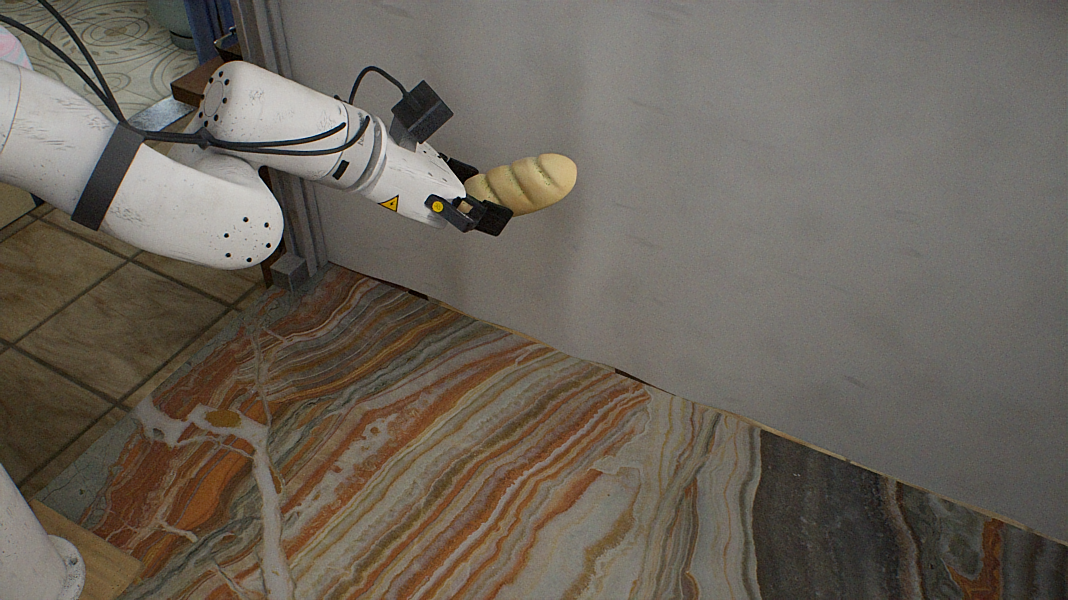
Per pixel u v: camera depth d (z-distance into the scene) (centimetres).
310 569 95.6
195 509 101.0
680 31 84.1
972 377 91.6
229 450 107.2
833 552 97.7
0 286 234.5
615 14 86.0
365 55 105.3
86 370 212.6
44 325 223.8
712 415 112.1
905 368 95.0
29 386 208.5
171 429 109.5
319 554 96.9
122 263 242.3
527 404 113.1
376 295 128.0
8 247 246.5
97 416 202.2
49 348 217.9
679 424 111.0
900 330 92.5
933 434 98.6
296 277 127.6
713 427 110.7
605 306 111.5
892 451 102.9
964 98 75.2
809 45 79.0
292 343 120.7
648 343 111.7
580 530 99.6
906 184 82.6
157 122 295.3
